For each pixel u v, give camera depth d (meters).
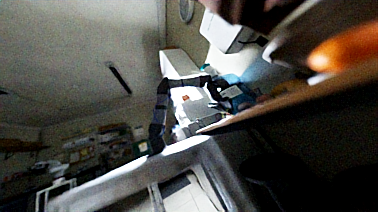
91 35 1.412
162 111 0.486
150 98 3.750
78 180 2.506
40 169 2.139
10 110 2.053
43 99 2.096
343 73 0.113
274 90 0.444
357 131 0.399
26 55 1.357
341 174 0.275
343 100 0.134
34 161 2.535
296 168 0.361
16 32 1.143
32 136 2.704
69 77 1.861
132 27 1.500
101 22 1.325
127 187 0.206
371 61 0.097
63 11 1.127
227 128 0.393
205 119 0.882
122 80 2.318
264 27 0.276
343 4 0.224
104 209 1.660
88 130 3.102
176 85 0.552
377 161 0.385
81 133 3.034
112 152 2.905
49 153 2.694
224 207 0.600
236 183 0.200
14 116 2.230
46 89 1.915
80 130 3.071
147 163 0.222
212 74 0.779
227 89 0.622
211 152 0.232
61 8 1.103
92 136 3.041
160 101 0.508
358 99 0.124
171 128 3.405
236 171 0.707
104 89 2.467
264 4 0.254
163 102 0.505
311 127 0.516
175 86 0.559
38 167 2.078
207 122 0.870
